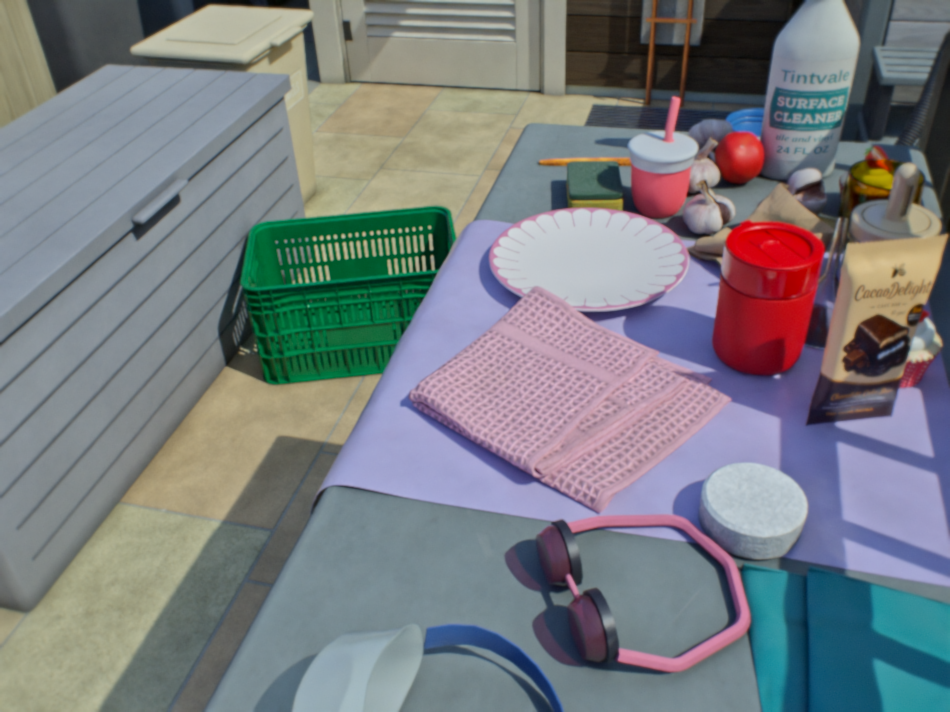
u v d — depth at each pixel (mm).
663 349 868
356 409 2300
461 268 1002
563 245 1020
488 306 943
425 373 852
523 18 3831
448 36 3969
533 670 574
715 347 842
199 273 2284
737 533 647
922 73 2759
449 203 3191
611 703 573
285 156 2661
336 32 4063
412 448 771
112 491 2041
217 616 1802
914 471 724
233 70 2705
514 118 3789
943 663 567
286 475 2118
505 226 1077
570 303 906
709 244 977
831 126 1095
